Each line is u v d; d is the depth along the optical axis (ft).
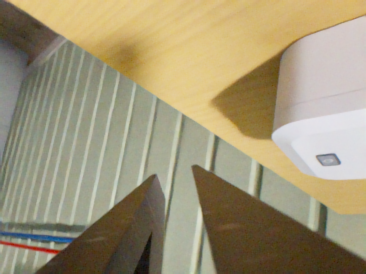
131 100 2.806
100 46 0.646
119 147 2.755
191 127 2.131
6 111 5.137
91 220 2.849
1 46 5.134
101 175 2.870
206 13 0.515
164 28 0.564
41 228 3.585
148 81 0.723
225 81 0.665
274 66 0.593
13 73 5.224
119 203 0.273
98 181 2.924
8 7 4.454
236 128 0.834
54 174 3.683
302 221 1.431
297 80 0.503
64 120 3.853
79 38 0.637
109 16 0.565
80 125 3.519
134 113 2.707
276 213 0.177
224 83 0.671
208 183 0.241
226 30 0.539
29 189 4.185
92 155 3.093
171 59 0.637
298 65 0.509
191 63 0.635
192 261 1.855
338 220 1.322
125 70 0.703
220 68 0.630
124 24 0.576
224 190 0.222
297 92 0.498
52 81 4.555
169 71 0.673
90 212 2.878
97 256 0.211
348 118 0.445
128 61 0.672
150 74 0.697
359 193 1.056
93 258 0.210
